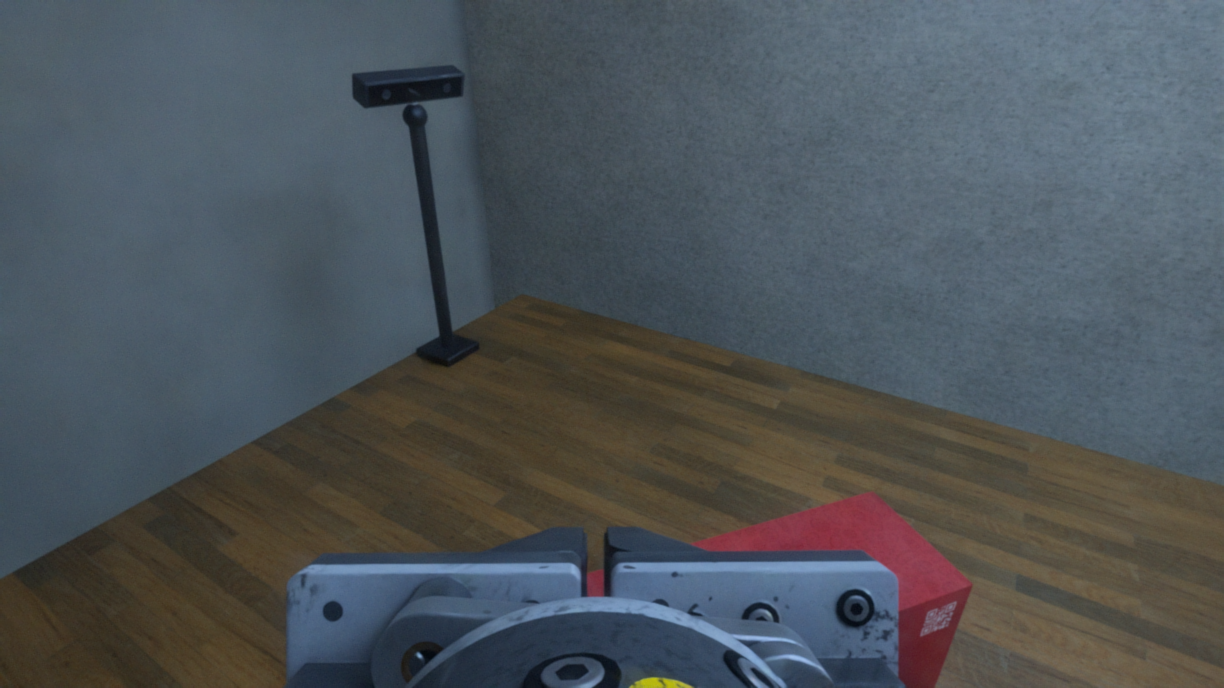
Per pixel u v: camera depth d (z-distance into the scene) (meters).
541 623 0.068
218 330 0.923
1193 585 0.530
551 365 0.848
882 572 0.097
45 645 0.486
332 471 0.662
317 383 1.088
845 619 0.097
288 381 1.040
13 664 0.473
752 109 0.964
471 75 1.211
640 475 0.654
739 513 0.606
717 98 0.985
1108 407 0.876
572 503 0.619
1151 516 0.600
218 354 0.931
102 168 0.758
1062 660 0.471
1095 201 0.791
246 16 0.851
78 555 0.565
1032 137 0.798
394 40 1.051
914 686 0.291
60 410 0.782
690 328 1.184
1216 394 0.806
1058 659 0.472
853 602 0.096
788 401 0.771
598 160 1.141
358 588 0.095
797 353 1.090
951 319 0.937
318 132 0.978
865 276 0.977
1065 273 0.839
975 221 0.869
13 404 0.742
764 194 1.007
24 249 0.715
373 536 0.583
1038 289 0.862
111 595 0.527
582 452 0.687
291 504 0.620
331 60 0.967
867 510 0.306
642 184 1.114
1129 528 0.586
